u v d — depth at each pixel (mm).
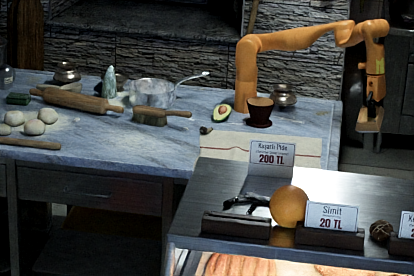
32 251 4477
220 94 4391
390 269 1811
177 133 3948
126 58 5222
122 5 5527
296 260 1835
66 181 3766
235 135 3956
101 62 5253
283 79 5127
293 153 2091
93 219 4612
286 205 1860
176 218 1919
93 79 4492
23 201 4549
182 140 3885
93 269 4016
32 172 3776
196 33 5088
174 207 3777
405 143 6420
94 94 4313
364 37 3667
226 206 1978
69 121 4009
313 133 4021
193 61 5168
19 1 5126
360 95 6020
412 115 6099
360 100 6022
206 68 5171
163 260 3829
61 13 5321
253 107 4016
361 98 6009
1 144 3759
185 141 3877
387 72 5991
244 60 4100
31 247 4511
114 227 4550
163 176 3694
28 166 3771
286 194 1868
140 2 5604
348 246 1831
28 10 5114
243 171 2138
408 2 5961
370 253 1825
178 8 5523
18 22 5139
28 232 4613
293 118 4165
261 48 4136
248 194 2006
